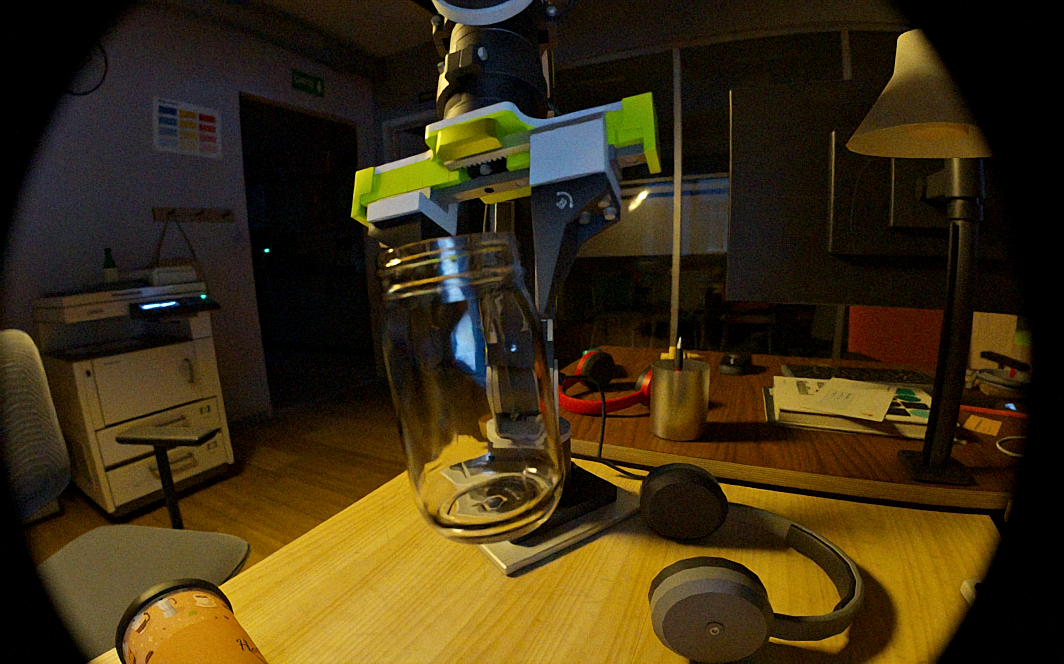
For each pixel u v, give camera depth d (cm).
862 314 154.7
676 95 266.6
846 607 29.1
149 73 213.9
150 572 74.8
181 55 227.9
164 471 94.6
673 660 29.8
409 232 25.1
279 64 286.3
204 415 197.2
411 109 351.3
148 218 226.2
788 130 61.7
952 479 44.2
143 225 224.2
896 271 58.7
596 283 417.2
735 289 69.7
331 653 31.2
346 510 51.3
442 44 27.6
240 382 284.4
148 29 206.9
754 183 65.4
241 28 243.3
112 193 207.8
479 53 22.4
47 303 154.9
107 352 163.4
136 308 164.1
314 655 30.9
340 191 503.8
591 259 664.5
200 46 236.8
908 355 153.3
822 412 62.5
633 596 36.4
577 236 23.9
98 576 72.1
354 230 547.8
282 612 35.2
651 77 416.3
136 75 207.7
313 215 546.4
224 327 272.3
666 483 42.1
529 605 36.0
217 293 266.6
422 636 33.0
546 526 44.6
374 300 395.3
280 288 548.1
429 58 334.9
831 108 58.4
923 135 24.3
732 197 67.2
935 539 38.7
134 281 180.2
